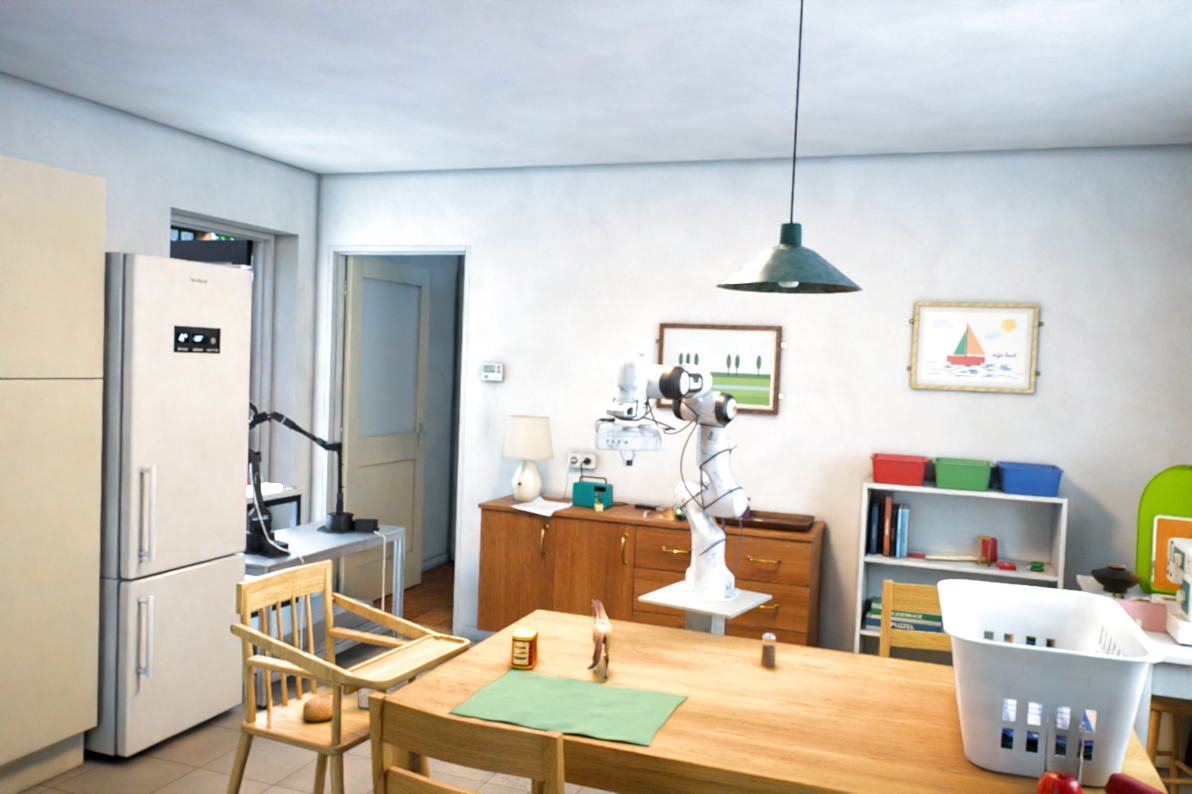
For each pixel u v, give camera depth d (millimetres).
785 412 4498
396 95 3643
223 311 3734
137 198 4175
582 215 4819
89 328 3282
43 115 3725
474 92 3558
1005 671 1836
